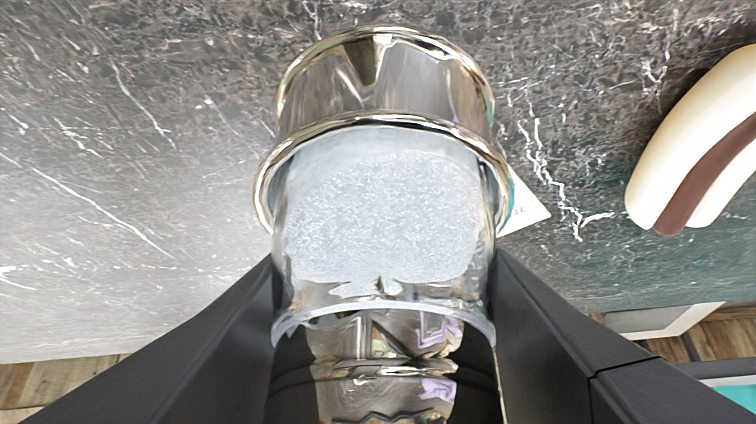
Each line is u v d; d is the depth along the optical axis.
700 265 0.462
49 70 0.220
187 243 0.360
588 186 0.332
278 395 0.066
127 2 0.195
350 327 0.065
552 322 0.065
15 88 0.227
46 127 0.250
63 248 0.354
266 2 0.199
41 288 0.406
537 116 0.269
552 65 0.238
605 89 0.255
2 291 0.406
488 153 0.085
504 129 0.276
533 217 0.358
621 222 0.379
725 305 3.001
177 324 0.497
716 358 2.882
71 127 0.251
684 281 0.494
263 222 0.103
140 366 0.054
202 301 0.452
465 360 0.066
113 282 0.406
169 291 0.428
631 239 0.405
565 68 0.241
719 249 0.434
